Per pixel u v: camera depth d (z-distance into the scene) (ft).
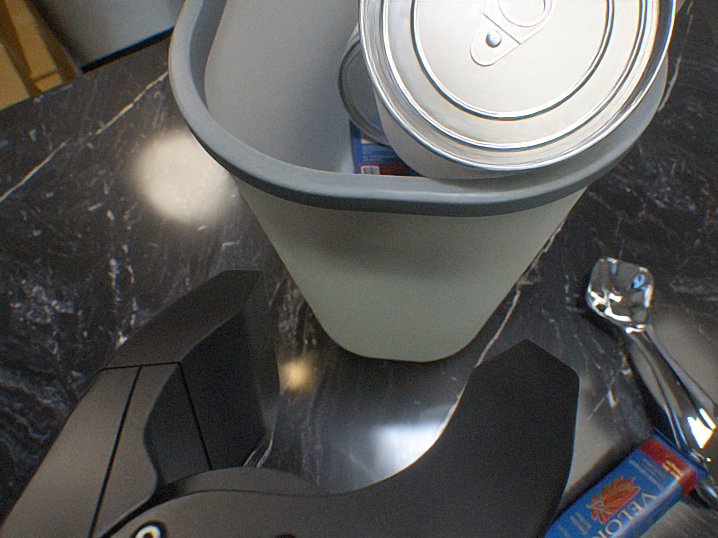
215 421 0.436
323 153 1.279
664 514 1.078
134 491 0.279
